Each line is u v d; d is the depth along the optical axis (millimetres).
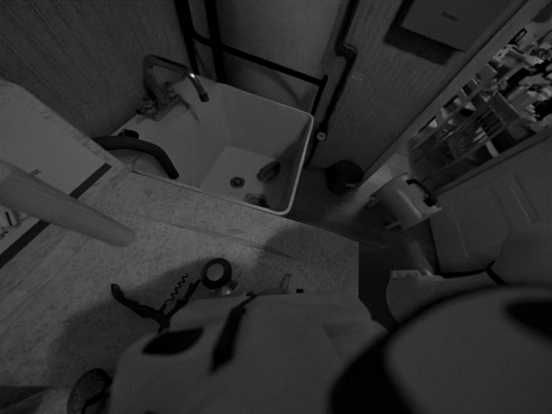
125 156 454
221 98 752
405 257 582
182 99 611
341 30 902
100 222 235
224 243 334
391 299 485
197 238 328
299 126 786
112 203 333
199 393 62
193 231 334
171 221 339
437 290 386
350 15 813
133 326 250
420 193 1345
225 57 722
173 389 77
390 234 1568
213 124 771
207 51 775
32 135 243
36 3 302
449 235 1498
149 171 504
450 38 768
